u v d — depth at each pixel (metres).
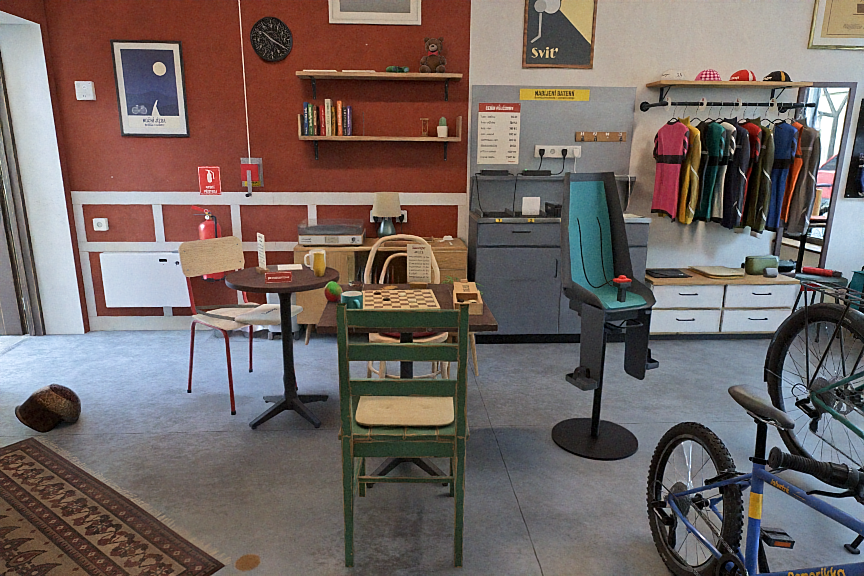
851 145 4.313
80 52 3.861
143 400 3.139
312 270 2.916
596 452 2.608
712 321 4.115
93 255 4.186
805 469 1.122
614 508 2.226
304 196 4.166
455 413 1.811
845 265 4.539
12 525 2.094
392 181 4.181
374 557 1.949
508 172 4.201
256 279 2.708
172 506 2.218
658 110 4.170
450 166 4.179
